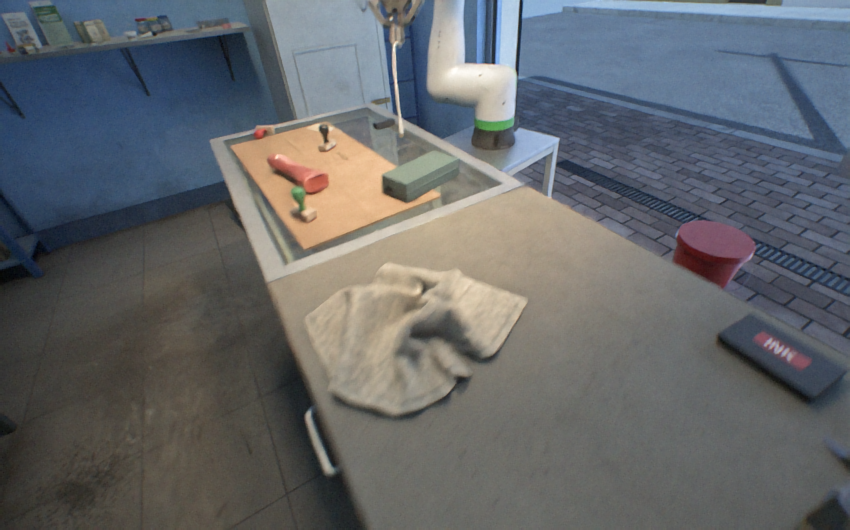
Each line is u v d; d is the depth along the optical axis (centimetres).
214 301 196.0
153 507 120.9
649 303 53.4
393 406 42.6
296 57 208.9
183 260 226.4
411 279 54.7
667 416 40.5
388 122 116.5
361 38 221.9
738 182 258.7
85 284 214.0
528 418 41.3
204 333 178.8
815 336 156.6
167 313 191.1
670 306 52.7
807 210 227.9
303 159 100.8
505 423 41.0
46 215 235.2
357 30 218.8
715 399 41.7
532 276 59.3
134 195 254.0
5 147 211.6
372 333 50.0
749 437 38.3
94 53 211.9
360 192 84.1
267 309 189.0
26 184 223.5
